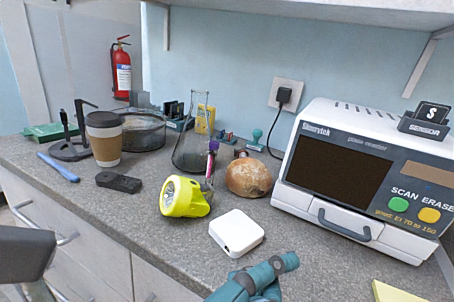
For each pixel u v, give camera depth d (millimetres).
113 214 343
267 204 424
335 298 274
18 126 1367
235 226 332
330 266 317
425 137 307
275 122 622
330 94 564
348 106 453
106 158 438
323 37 529
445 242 432
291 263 167
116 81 1739
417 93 486
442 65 452
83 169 436
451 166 264
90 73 1651
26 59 1285
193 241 320
